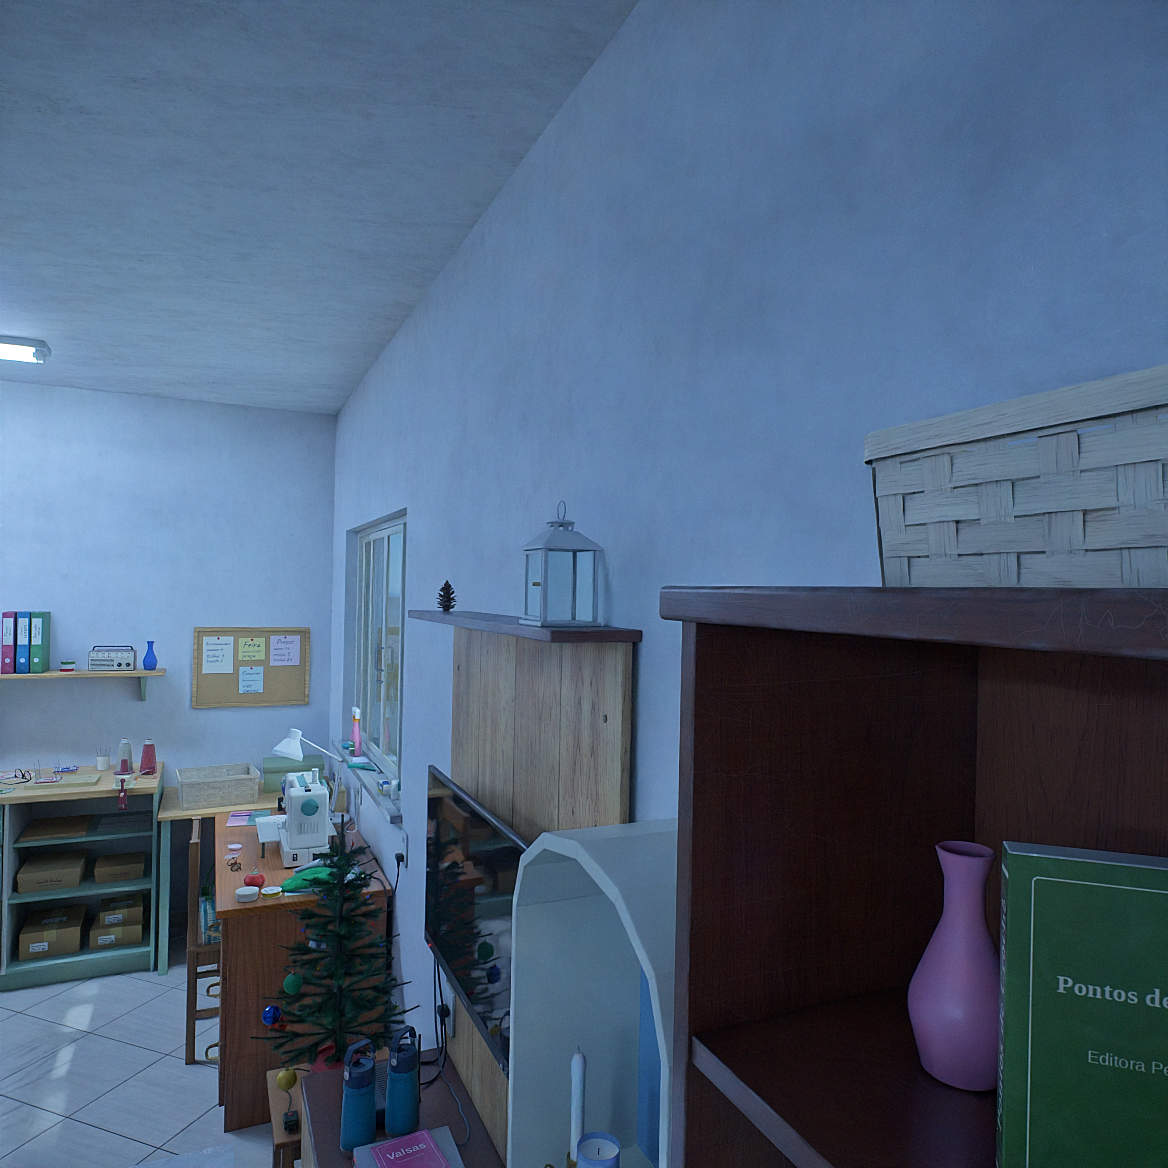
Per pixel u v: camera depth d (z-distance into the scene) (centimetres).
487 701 195.4
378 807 313.1
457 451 237.6
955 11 78.6
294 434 471.3
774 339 103.2
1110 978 41.5
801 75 99.4
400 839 297.6
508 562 194.6
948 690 70.6
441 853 192.7
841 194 92.6
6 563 415.2
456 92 165.6
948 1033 53.5
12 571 416.2
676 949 61.6
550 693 159.3
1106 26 65.1
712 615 55.4
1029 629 33.9
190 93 167.8
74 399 426.7
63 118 177.8
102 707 433.0
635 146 139.0
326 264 255.7
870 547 87.4
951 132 78.8
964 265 77.1
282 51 153.9
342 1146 179.9
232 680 457.5
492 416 208.1
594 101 154.7
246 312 302.5
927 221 81.2
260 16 144.6
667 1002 82.5
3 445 414.3
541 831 162.2
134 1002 366.6
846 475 91.0
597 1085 126.3
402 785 296.3
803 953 64.4
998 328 73.6
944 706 70.4
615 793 133.0
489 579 207.7
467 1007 171.5
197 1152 161.9
